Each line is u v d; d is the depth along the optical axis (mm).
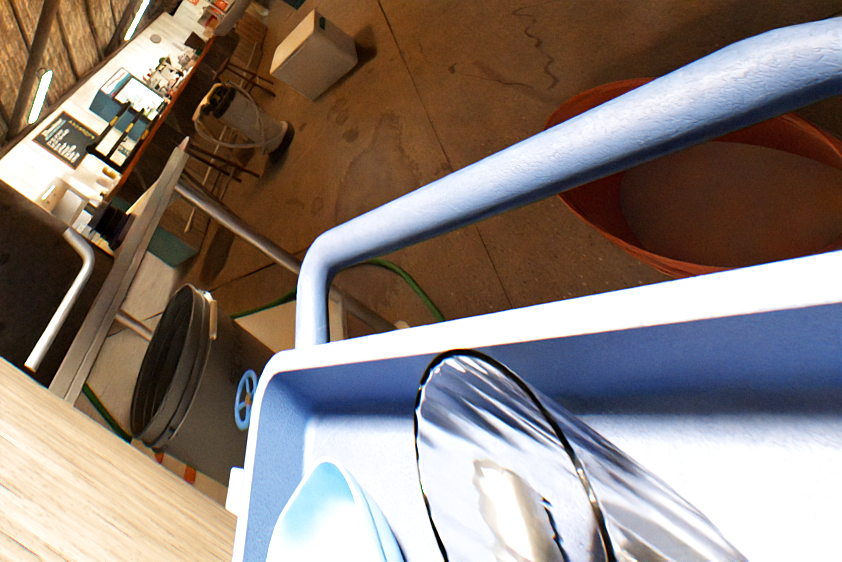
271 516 213
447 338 174
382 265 1075
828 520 102
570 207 502
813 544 101
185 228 2531
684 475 124
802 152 448
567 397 157
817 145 410
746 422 121
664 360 129
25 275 637
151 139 2707
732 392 125
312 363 233
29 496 267
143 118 3249
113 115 5163
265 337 1016
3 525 251
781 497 109
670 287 124
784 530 106
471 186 217
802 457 110
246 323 1134
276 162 2261
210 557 298
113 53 6700
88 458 306
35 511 263
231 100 2310
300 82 2332
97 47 6477
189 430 700
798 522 105
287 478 229
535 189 194
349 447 223
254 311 1471
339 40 2235
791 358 112
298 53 2221
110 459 315
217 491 831
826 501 103
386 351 196
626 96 177
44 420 311
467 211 218
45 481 277
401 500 186
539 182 192
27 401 316
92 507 280
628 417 141
